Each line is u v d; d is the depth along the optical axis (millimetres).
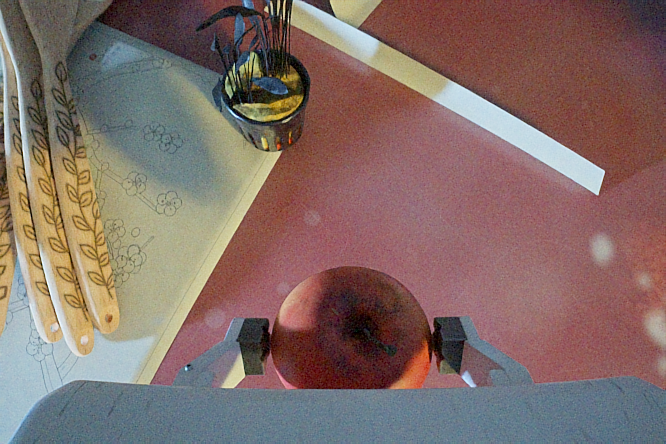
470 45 313
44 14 238
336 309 151
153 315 240
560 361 248
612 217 279
